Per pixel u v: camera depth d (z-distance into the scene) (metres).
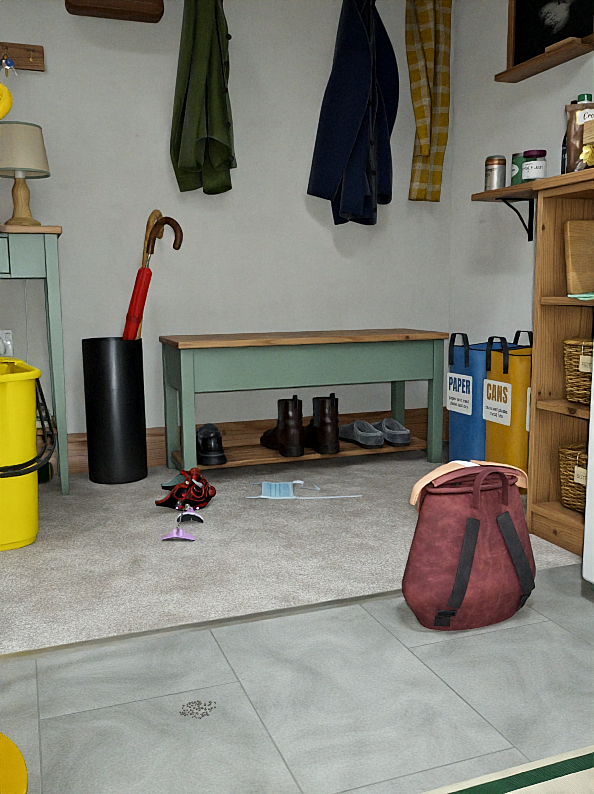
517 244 2.555
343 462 2.665
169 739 1.030
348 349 2.464
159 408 2.638
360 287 2.841
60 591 1.544
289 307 2.754
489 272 2.716
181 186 2.508
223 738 1.031
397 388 2.859
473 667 1.217
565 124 2.299
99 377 2.343
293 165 2.686
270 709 1.101
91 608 1.459
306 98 2.669
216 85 2.391
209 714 1.090
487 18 2.635
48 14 2.346
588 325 1.846
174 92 2.510
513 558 1.350
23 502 1.791
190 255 2.602
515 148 2.533
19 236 2.130
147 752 1.002
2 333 2.418
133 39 2.442
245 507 2.126
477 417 2.391
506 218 2.603
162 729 1.054
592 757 0.974
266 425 2.770
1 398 1.714
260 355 2.362
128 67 2.449
